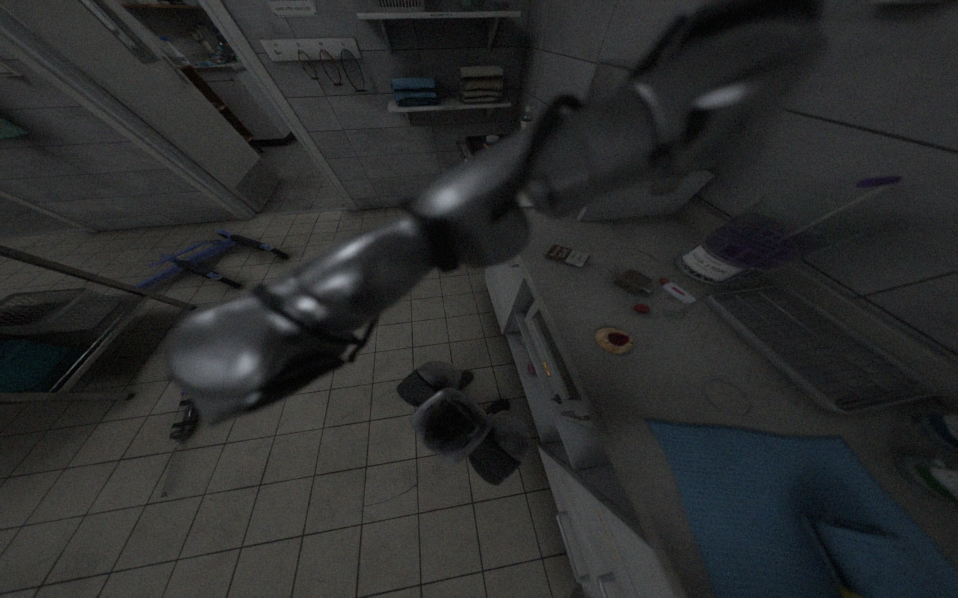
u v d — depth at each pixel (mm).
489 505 838
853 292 374
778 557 226
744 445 284
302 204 2193
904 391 321
